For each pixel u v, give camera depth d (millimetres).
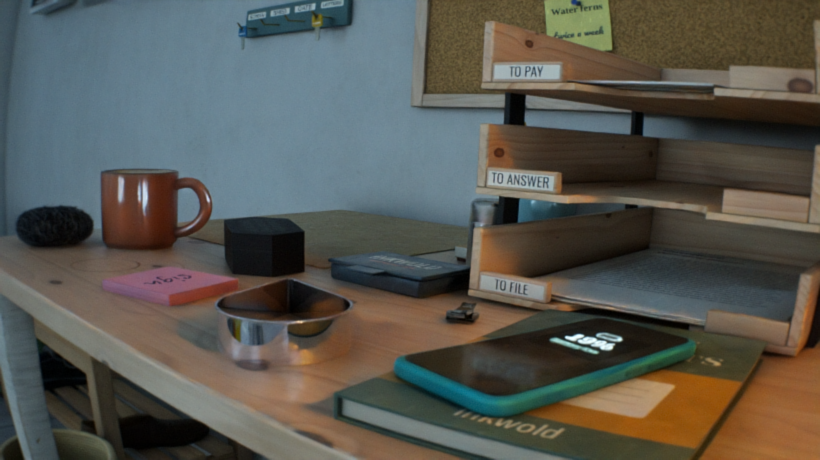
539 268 612
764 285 563
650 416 281
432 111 1030
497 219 579
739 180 706
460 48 973
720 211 431
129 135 1631
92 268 600
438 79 1003
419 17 1006
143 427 1306
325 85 1168
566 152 616
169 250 712
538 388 294
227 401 324
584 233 663
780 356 403
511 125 550
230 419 324
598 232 684
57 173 1973
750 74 395
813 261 656
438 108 1023
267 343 376
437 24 994
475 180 994
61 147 1939
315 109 1189
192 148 1444
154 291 495
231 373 361
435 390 305
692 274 610
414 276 552
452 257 743
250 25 1269
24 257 626
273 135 1266
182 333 426
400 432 292
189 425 1386
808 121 577
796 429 285
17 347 704
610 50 828
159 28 1516
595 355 340
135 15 1595
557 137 602
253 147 1307
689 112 654
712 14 734
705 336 407
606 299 507
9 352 698
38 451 728
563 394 299
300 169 1226
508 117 562
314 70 1183
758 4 694
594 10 832
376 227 939
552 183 498
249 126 1310
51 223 680
